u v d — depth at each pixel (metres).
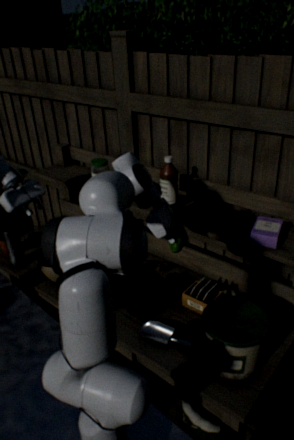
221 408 1.129
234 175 1.505
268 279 1.453
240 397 1.140
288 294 1.415
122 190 0.802
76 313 0.685
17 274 1.734
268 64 1.246
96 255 0.720
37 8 3.015
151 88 1.592
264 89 1.289
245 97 1.340
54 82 1.969
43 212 2.599
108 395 0.764
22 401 1.178
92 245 0.716
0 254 1.887
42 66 1.973
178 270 1.708
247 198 1.437
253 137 1.377
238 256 1.656
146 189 1.104
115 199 0.775
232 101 1.372
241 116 1.349
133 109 1.661
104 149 1.927
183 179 1.601
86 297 0.677
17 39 2.959
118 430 0.848
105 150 1.924
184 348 1.315
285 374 1.620
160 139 1.669
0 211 3.049
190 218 1.472
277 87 1.253
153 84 1.575
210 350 1.174
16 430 1.096
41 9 3.043
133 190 0.879
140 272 1.707
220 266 1.578
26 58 2.038
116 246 0.714
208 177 1.595
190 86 1.469
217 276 1.613
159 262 1.710
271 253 1.241
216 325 1.149
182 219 1.467
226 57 1.322
